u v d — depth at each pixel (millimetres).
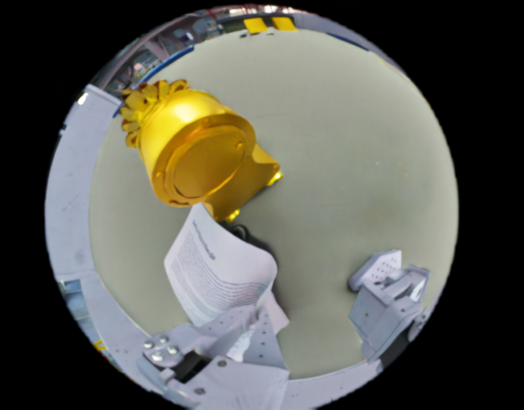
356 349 81
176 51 2923
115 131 363
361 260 112
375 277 91
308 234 131
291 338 123
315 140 132
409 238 87
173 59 299
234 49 188
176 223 170
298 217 134
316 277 125
